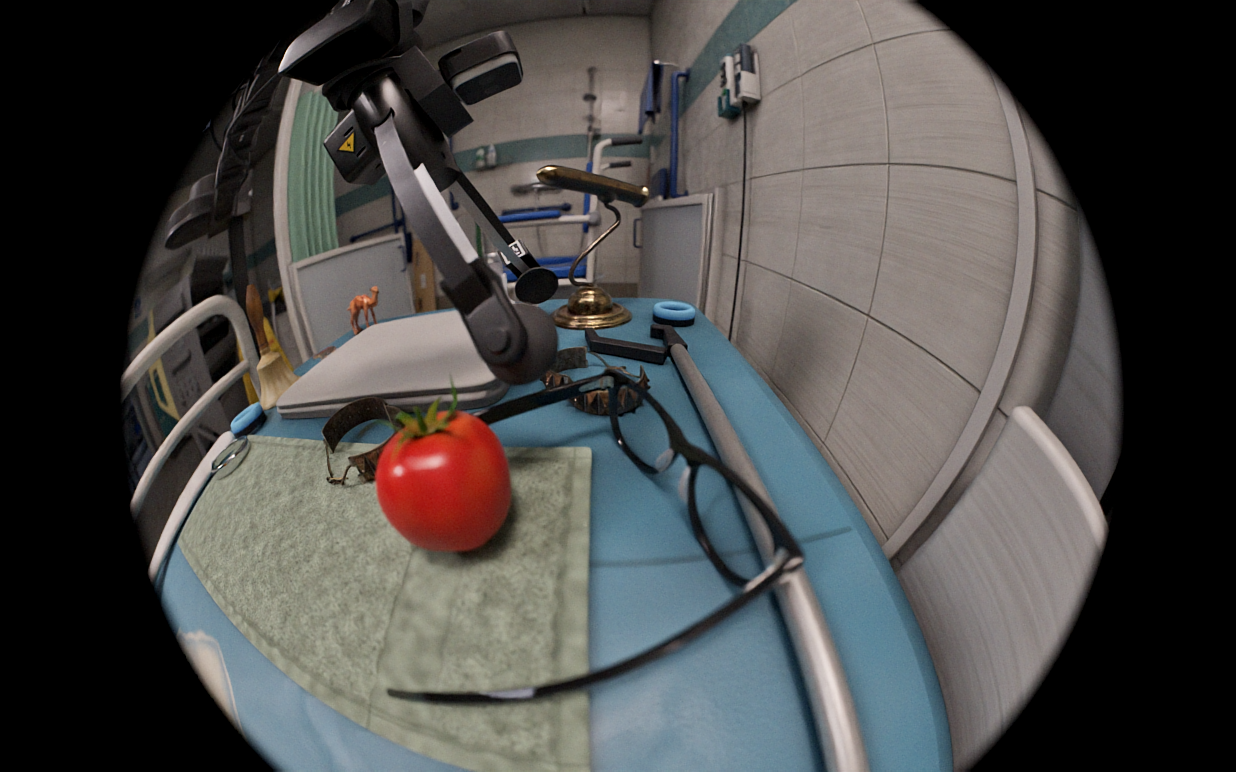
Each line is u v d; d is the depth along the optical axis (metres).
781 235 0.475
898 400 0.260
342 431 0.179
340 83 0.052
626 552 0.130
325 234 0.823
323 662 0.054
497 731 0.058
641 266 1.491
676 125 0.876
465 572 0.111
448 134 0.121
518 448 0.181
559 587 0.110
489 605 0.100
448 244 0.107
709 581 0.116
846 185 0.275
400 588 0.098
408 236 1.958
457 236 0.131
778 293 0.521
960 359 0.168
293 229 0.631
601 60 1.305
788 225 0.445
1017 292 0.079
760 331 0.611
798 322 0.466
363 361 0.256
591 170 0.831
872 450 0.304
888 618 0.083
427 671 0.071
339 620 0.074
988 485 0.063
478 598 0.102
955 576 0.070
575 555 0.123
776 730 0.058
